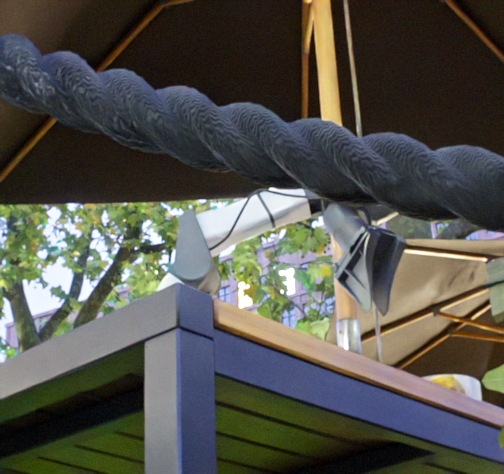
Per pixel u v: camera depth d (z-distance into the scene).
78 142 3.119
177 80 2.990
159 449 1.001
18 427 1.360
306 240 7.965
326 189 0.390
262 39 2.917
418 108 3.070
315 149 0.392
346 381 1.215
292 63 2.975
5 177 3.197
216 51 2.932
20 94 0.439
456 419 1.362
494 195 0.371
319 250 10.265
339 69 2.986
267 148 0.394
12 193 3.235
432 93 3.038
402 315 4.438
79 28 2.779
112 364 1.119
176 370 1.020
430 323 4.675
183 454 0.984
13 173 3.188
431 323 4.681
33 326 11.950
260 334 1.126
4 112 2.941
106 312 11.662
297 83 3.019
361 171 0.380
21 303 12.132
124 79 0.419
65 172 3.186
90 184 3.213
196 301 1.071
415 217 0.385
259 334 1.124
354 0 2.843
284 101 3.055
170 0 2.783
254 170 0.398
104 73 0.431
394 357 4.883
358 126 2.219
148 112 0.408
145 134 0.418
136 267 10.672
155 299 1.075
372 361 1.259
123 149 3.134
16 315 12.021
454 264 4.169
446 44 2.939
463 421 1.373
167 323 1.051
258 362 1.114
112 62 2.951
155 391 1.031
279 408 1.315
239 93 3.024
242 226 1.808
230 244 1.832
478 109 3.080
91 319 11.297
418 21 2.889
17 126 3.026
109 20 2.809
